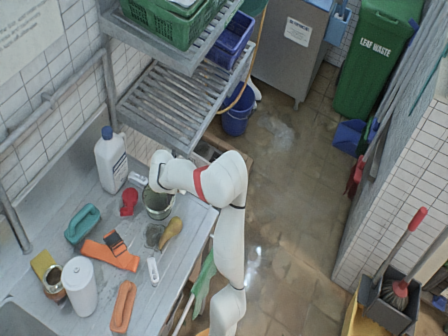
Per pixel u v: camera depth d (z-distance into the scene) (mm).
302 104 3439
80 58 1468
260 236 2682
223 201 921
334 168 3093
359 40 2935
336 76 3694
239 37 2088
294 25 2917
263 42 3126
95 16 1470
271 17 2974
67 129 1534
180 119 1769
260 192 2879
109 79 1610
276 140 3175
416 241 2044
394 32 2765
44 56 1305
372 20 2791
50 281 1417
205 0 1379
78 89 1515
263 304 2432
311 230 2761
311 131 3278
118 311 1342
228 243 1039
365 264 2329
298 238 2713
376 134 2401
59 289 1356
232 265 1071
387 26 2766
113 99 1685
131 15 1464
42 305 1426
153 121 1741
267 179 2952
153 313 1454
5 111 1237
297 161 3084
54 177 1526
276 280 2527
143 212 1671
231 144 3092
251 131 3194
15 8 1147
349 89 3215
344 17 2907
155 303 1473
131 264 1525
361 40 2927
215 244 1063
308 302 2478
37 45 1258
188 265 1564
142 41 1430
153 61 1987
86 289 1296
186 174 1022
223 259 1060
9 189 1365
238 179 936
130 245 1584
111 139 1543
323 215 2842
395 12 2712
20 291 1444
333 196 2945
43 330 1445
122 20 1481
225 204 929
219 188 909
